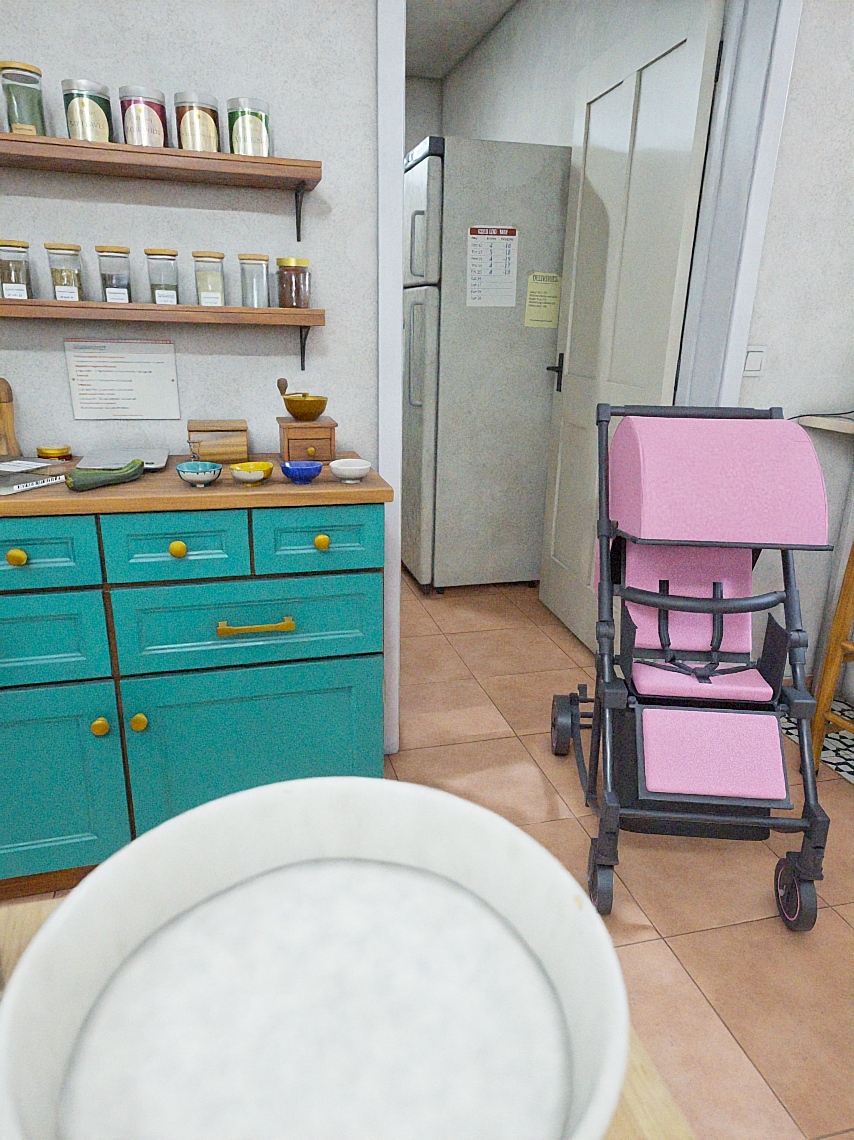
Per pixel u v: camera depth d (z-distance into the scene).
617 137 2.571
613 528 1.735
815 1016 1.421
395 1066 0.331
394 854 0.441
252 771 1.648
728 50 2.011
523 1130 0.303
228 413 1.818
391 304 1.825
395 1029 0.347
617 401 2.612
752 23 1.940
